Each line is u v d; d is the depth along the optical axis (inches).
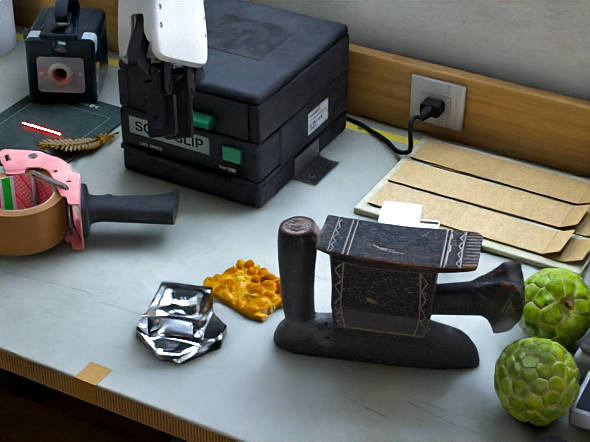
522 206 63.88
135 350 55.83
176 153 65.17
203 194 65.55
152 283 59.63
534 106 66.45
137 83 64.41
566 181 65.68
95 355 55.57
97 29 72.12
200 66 57.51
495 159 67.35
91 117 71.46
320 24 67.48
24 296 58.85
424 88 68.67
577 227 62.55
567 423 52.21
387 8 69.30
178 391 53.74
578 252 60.60
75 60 71.24
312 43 65.76
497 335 56.64
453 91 67.93
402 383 54.14
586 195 64.56
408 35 69.44
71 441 80.87
